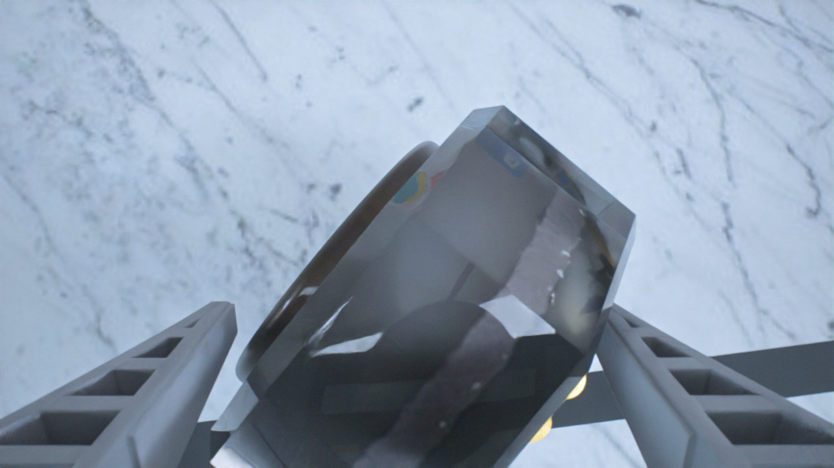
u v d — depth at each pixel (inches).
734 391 3.73
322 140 11.01
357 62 11.28
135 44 11.44
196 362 4.14
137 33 11.48
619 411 10.02
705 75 11.10
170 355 4.07
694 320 10.28
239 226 10.74
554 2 11.44
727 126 10.91
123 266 10.64
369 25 11.42
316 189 10.84
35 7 11.62
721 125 10.92
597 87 11.10
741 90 11.04
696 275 10.42
